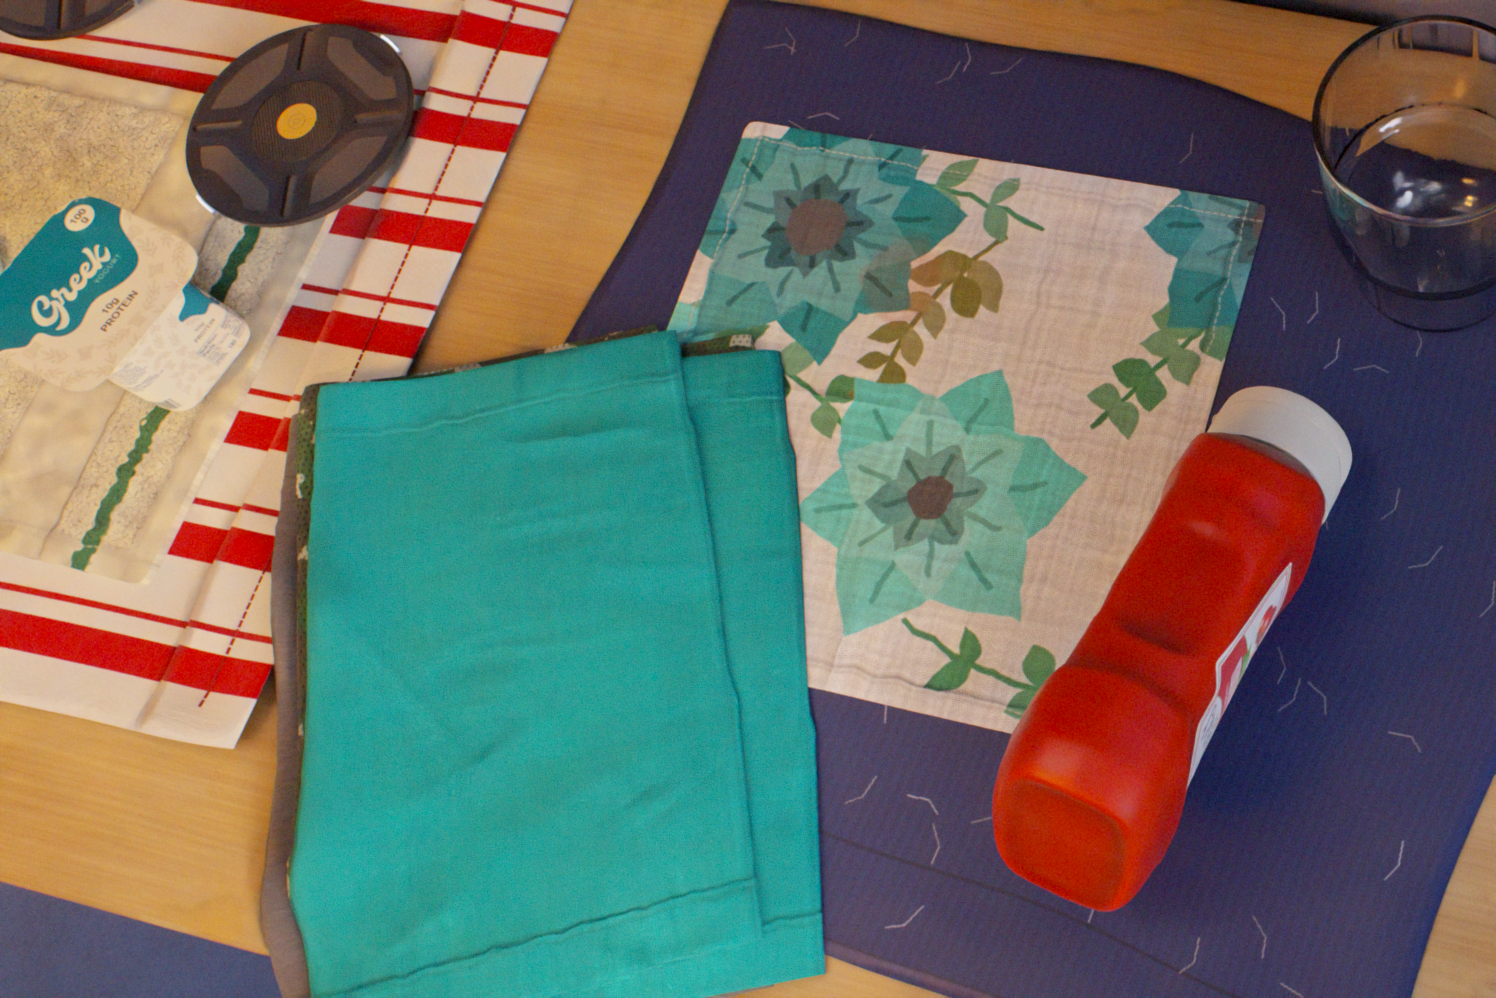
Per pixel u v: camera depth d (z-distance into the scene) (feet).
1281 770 1.800
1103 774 1.429
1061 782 1.426
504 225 2.093
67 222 1.915
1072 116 2.088
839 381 1.984
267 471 1.990
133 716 1.902
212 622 1.930
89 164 2.145
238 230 2.097
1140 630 1.524
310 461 1.936
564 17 2.186
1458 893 1.748
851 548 1.912
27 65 2.203
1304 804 1.787
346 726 1.819
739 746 1.812
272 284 2.068
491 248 2.083
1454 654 1.829
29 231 2.117
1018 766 1.437
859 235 2.048
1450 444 1.912
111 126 2.162
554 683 1.841
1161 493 1.910
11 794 1.886
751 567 1.888
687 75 2.150
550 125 2.138
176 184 2.126
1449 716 1.806
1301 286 1.991
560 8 2.188
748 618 1.867
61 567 1.973
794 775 1.815
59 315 1.872
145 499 1.981
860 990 1.754
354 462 1.928
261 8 2.224
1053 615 1.871
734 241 2.056
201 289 1.962
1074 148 2.074
